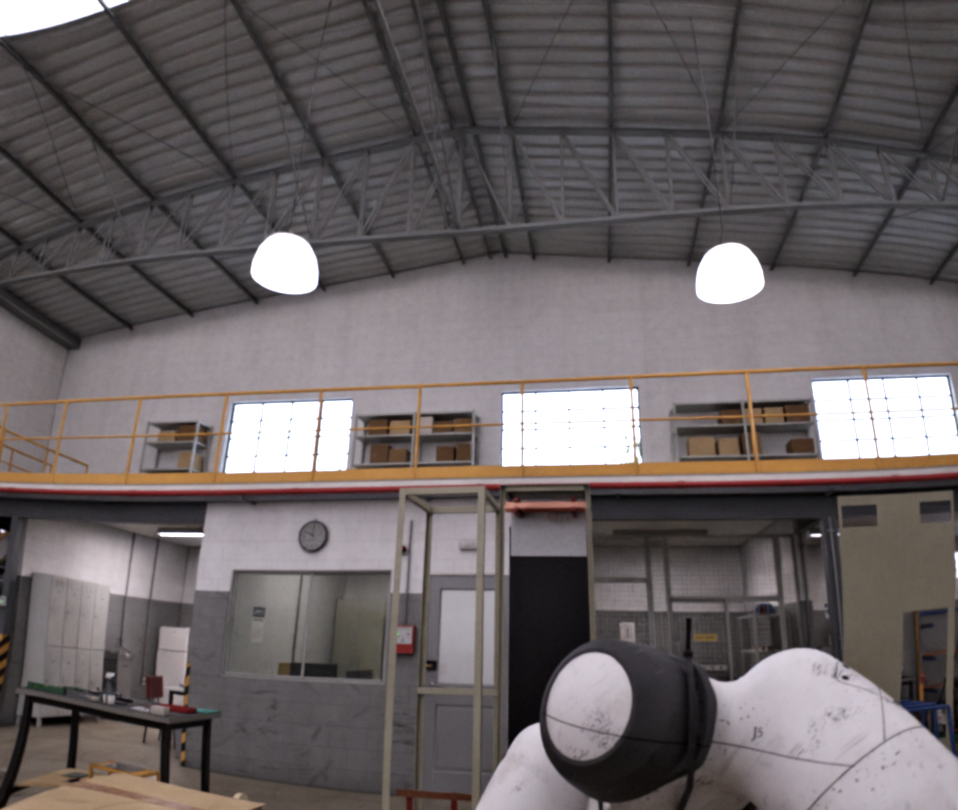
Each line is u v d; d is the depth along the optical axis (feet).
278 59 26.057
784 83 25.412
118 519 24.538
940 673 29.134
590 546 13.598
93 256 36.017
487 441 36.870
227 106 27.378
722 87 26.175
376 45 26.207
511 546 14.642
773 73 24.944
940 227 31.284
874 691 1.214
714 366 36.206
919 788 0.988
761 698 1.291
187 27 23.522
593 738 1.291
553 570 14.361
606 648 1.413
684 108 27.819
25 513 25.366
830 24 21.883
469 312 39.818
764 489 20.668
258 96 27.727
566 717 1.348
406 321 40.314
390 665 13.337
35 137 26.761
